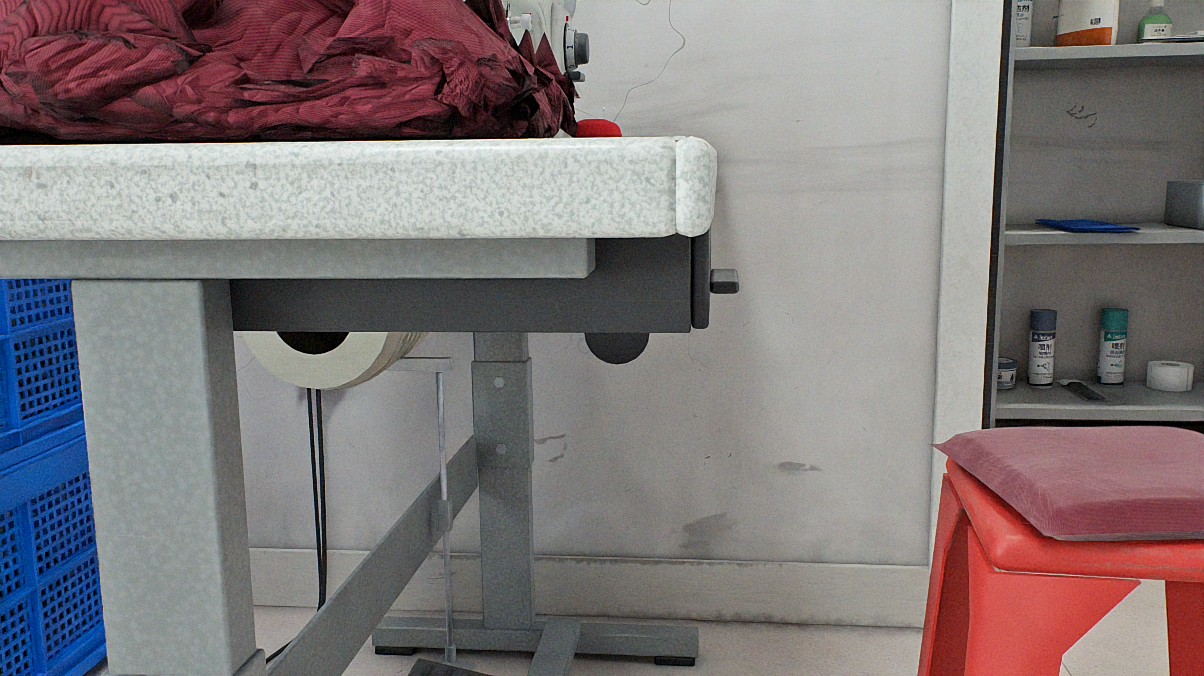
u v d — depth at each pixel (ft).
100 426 1.948
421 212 1.440
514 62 1.630
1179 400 8.796
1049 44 9.178
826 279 5.351
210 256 1.862
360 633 3.471
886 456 5.474
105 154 1.479
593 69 5.298
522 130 1.672
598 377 5.568
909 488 5.490
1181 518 2.695
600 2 5.238
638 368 5.537
